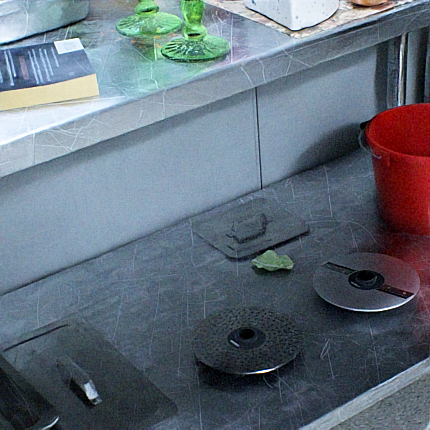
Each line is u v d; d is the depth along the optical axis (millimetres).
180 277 1871
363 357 1652
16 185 1802
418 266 1852
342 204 2046
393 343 1676
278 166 2158
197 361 1670
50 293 1856
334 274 1806
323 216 2013
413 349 1660
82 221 1925
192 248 1948
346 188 2096
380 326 1715
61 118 999
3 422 1503
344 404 1564
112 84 1058
